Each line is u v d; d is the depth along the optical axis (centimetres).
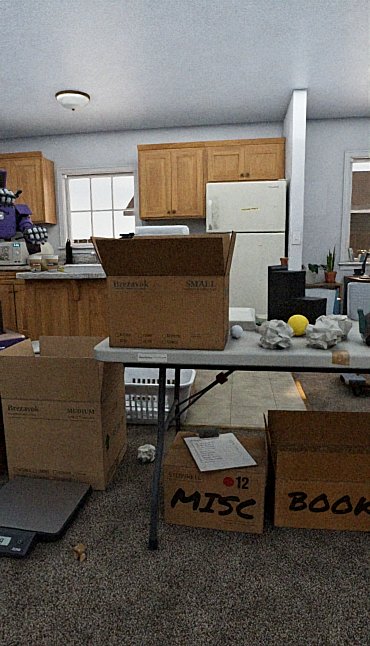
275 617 115.9
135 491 180.6
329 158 445.4
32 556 141.3
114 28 256.9
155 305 124.0
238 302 409.1
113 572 134.2
